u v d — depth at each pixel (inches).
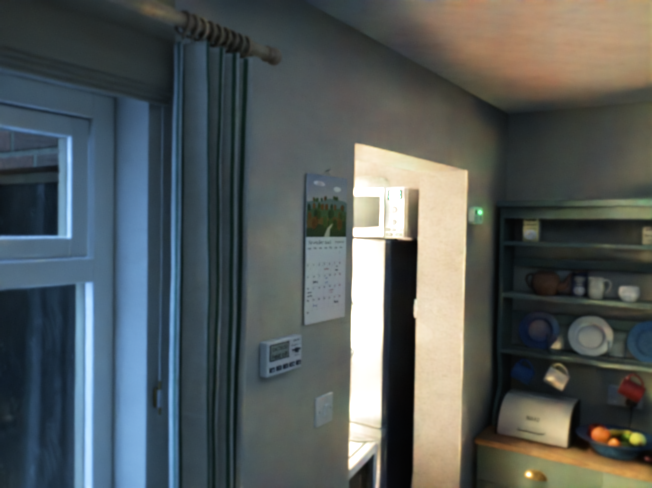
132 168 48.28
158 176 48.15
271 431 61.44
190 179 45.21
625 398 111.73
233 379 48.31
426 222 109.99
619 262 111.98
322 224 67.41
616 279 113.49
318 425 68.02
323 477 69.89
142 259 47.77
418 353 111.28
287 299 63.00
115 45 42.25
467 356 108.69
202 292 45.18
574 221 117.51
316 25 65.85
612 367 114.10
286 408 63.45
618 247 105.96
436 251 108.98
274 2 59.68
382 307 112.48
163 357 49.18
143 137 47.48
